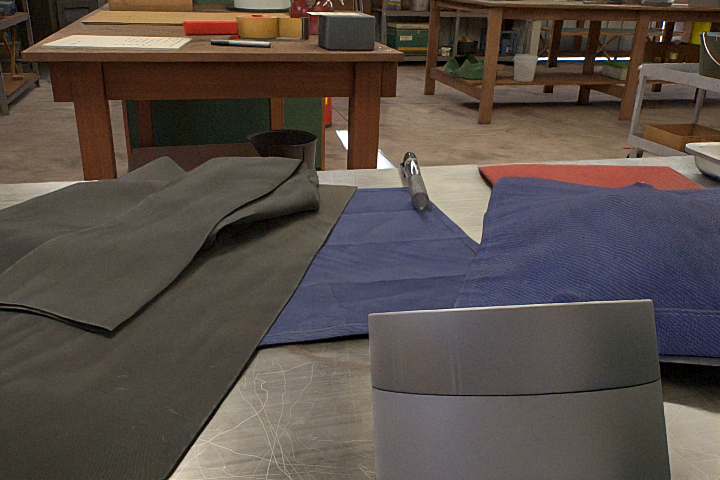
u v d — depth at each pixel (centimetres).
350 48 148.5
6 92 474.1
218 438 22.9
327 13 150.4
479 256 36.9
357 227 41.5
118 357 26.9
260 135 230.9
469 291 33.0
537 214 39.2
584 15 481.1
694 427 24.3
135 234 36.6
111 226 38.4
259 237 39.1
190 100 319.5
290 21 163.6
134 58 134.3
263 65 146.4
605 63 555.5
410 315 16.4
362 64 150.5
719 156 53.2
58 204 40.3
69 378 24.9
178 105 319.0
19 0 629.5
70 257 33.5
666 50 577.1
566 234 34.8
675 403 25.7
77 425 22.6
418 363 16.1
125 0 240.0
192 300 31.6
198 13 232.0
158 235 36.4
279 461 22.0
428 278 34.9
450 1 534.1
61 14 619.9
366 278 34.7
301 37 164.3
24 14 535.8
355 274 35.1
